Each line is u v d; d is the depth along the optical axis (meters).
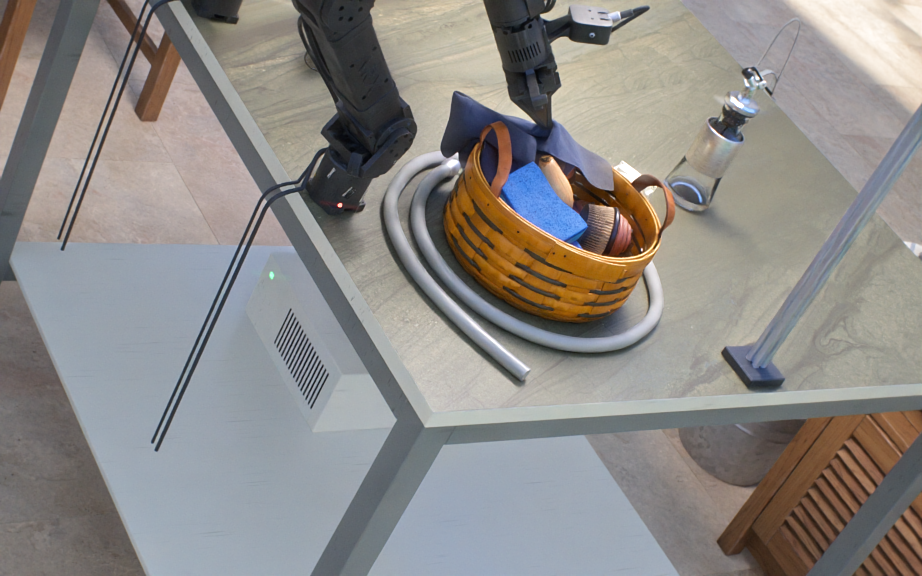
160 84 3.519
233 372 2.685
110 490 2.379
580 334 1.899
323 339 2.633
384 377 1.761
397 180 1.958
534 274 1.841
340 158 1.858
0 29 3.236
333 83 1.798
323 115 2.036
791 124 2.627
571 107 2.341
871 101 5.484
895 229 4.778
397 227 1.879
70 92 3.540
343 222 1.872
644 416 1.896
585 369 1.848
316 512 2.515
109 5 3.889
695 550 3.225
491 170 1.913
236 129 2.012
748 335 2.057
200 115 3.686
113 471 2.402
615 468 3.322
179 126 3.616
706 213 2.264
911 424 2.980
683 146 2.397
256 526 2.438
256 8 2.176
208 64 2.048
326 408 2.625
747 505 3.205
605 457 3.337
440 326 1.795
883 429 2.963
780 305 2.152
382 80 1.757
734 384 1.955
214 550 2.366
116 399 2.521
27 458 2.675
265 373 2.717
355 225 1.877
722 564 3.226
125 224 3.264
